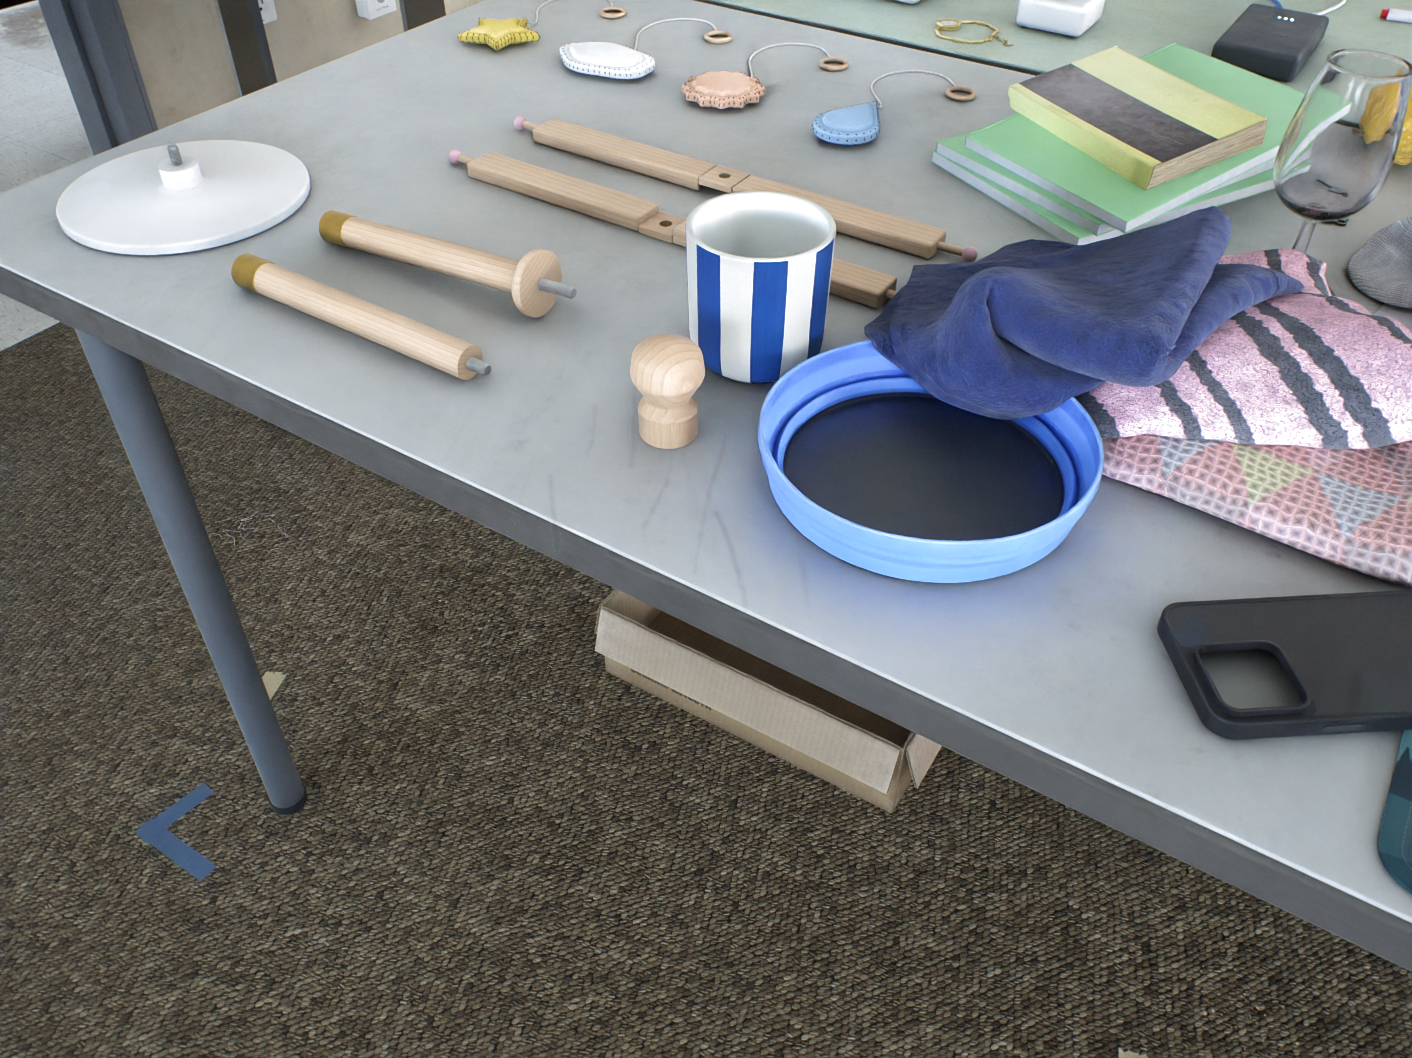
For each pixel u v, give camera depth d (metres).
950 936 1.227
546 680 1.488
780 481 0.581
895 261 0.814
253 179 0.883
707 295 0.656
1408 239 0.788
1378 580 0.576
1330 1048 1.141
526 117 0.999
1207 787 0.482
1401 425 0.592
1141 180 0.829
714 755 1.401
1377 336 0.610
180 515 1.034
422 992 1.175
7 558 1.650
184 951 1.206
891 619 0.553
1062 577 0.575
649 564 0.580
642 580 0.585
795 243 0.701
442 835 1.314
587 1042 1.139
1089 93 0.901
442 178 0.907
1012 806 1.350
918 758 1.287
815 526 0.571
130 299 0.766
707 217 0.683
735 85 1.016
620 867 1.285
